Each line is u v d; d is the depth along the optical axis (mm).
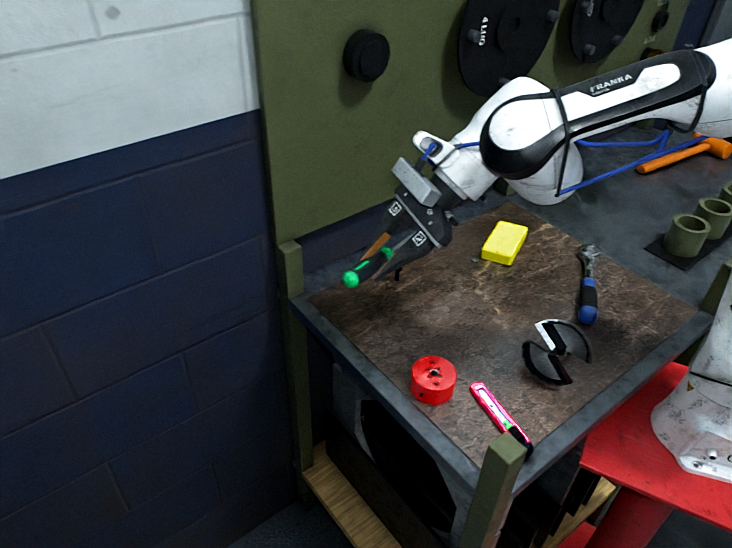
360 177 1167
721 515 933
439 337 1107
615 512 1246
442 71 1153
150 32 786
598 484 1607
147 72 812
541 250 1330
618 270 1280
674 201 1513
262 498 1651
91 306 957
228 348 1223
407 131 1182
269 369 1351
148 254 973
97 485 1194
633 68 636
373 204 1237
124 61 785
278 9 862
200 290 1088
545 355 1026
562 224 1418
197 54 843
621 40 1411
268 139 976
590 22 1322
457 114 1254
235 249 1089
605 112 635
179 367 1161
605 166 1650
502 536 1310
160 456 1271
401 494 1346
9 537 1116
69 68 747
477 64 1154
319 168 1084
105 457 1165
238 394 1328
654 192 1546
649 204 1499
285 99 954
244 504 1606
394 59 1057
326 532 1714
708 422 957
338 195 1155
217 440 1371
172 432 1253
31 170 784
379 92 1077
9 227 806
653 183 1583
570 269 1278
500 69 1208
